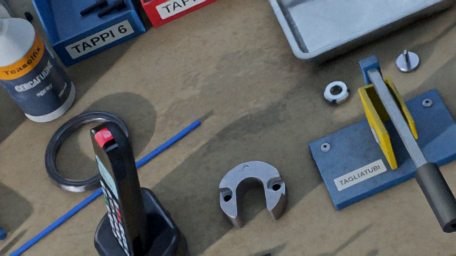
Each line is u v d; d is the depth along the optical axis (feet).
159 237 3.099
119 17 3.682
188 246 3.191
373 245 3.007
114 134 2.791
